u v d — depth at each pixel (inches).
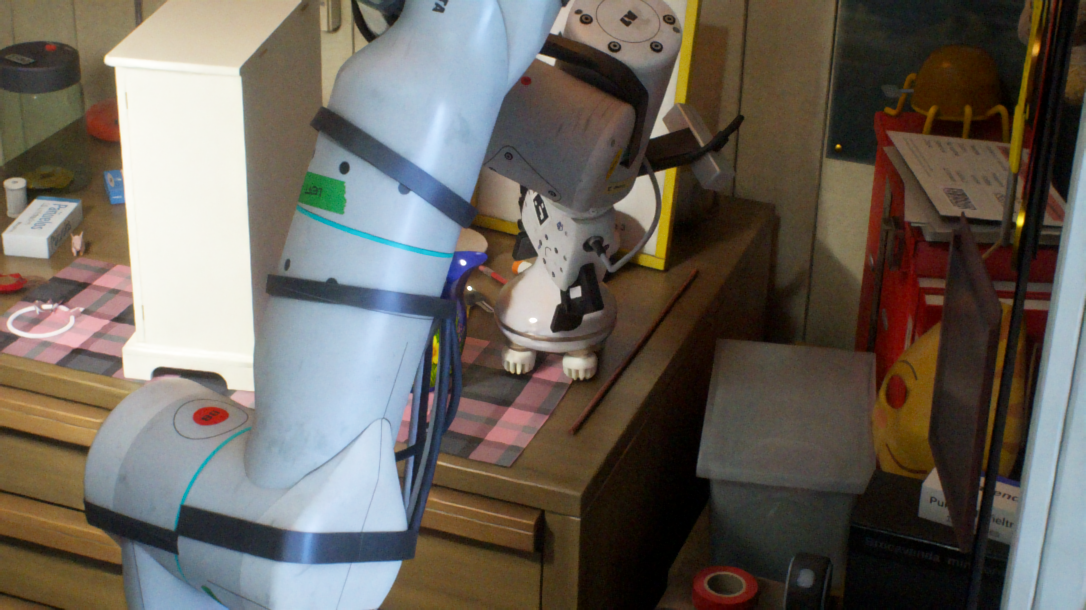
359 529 47.20
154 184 70.72
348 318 46.12
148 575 49.57
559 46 58.69
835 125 90.02
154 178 70.60
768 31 89.50
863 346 88.66
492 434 71.51
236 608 47.47
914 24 86.61
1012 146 42.29
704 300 81.76
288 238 47.32
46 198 86.89
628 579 76.94
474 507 69.31
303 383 46.35
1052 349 37.90
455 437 71.22
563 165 60.64
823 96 89.90
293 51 74.39
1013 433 68.81
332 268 46.06
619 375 75.80
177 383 50.82
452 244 47.36
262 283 73.38
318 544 46.01
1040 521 39.63
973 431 42.57
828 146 90.62
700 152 69.38
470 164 46.74
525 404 73.54
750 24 89.67
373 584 48.37
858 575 67.23
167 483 48.06
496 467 69.54
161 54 68.84
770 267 94.73
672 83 81.95
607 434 71.78
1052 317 38.42
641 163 69.07
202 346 73.51
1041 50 40.58
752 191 93.31
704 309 81.05
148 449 48.76
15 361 75.58
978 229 72.78
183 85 68.71
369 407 46.80
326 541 46.19
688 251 86.00
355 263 45.96
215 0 74.46
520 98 60.76
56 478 77.29
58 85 87.08
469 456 70.04
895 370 72.28
